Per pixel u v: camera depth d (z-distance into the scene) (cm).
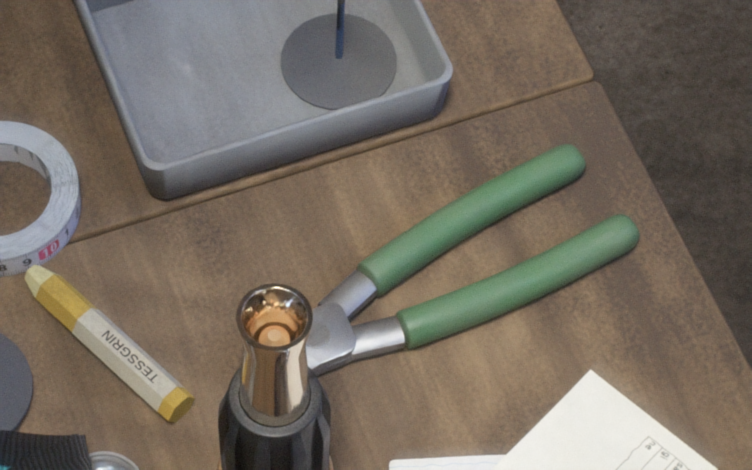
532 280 82.7
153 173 83.7
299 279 84.4
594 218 85.8
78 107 88.2
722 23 201.0
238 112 87.7
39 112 88.1
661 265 84.7
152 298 83.9
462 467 80.3
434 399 81.9
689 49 199.5
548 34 90.1
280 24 89.8
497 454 80.7
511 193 84.6
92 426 81.2
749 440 81.1
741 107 196.4
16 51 89.6
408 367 82.5
